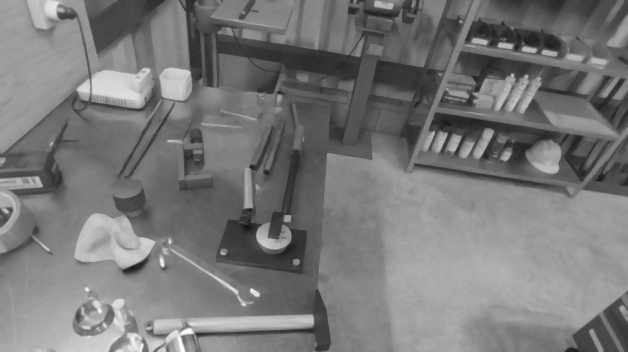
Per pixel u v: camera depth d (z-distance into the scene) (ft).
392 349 5.312
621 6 7.714
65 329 2.071
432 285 6.230
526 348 5.613
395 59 8.638
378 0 6.684
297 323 2.206
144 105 3.791
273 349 2.148
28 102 3.194
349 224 7.000
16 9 2.923
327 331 2.181
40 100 3.332
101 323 2.076
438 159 8.300
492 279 6.500
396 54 8.561
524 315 6.042
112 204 2.777
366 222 7.099
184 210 2.831
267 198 3.049
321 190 3.211
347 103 9.037
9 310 2.106
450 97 7.425
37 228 2.532
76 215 2.657
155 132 3.446
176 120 3.676
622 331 4.470
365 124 9.384
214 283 2.409
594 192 8.872
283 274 2.532
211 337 2.150
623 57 7.106
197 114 3.803
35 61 3.203
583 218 8.091
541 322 5.989
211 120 3.724
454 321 5.784
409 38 8.437
